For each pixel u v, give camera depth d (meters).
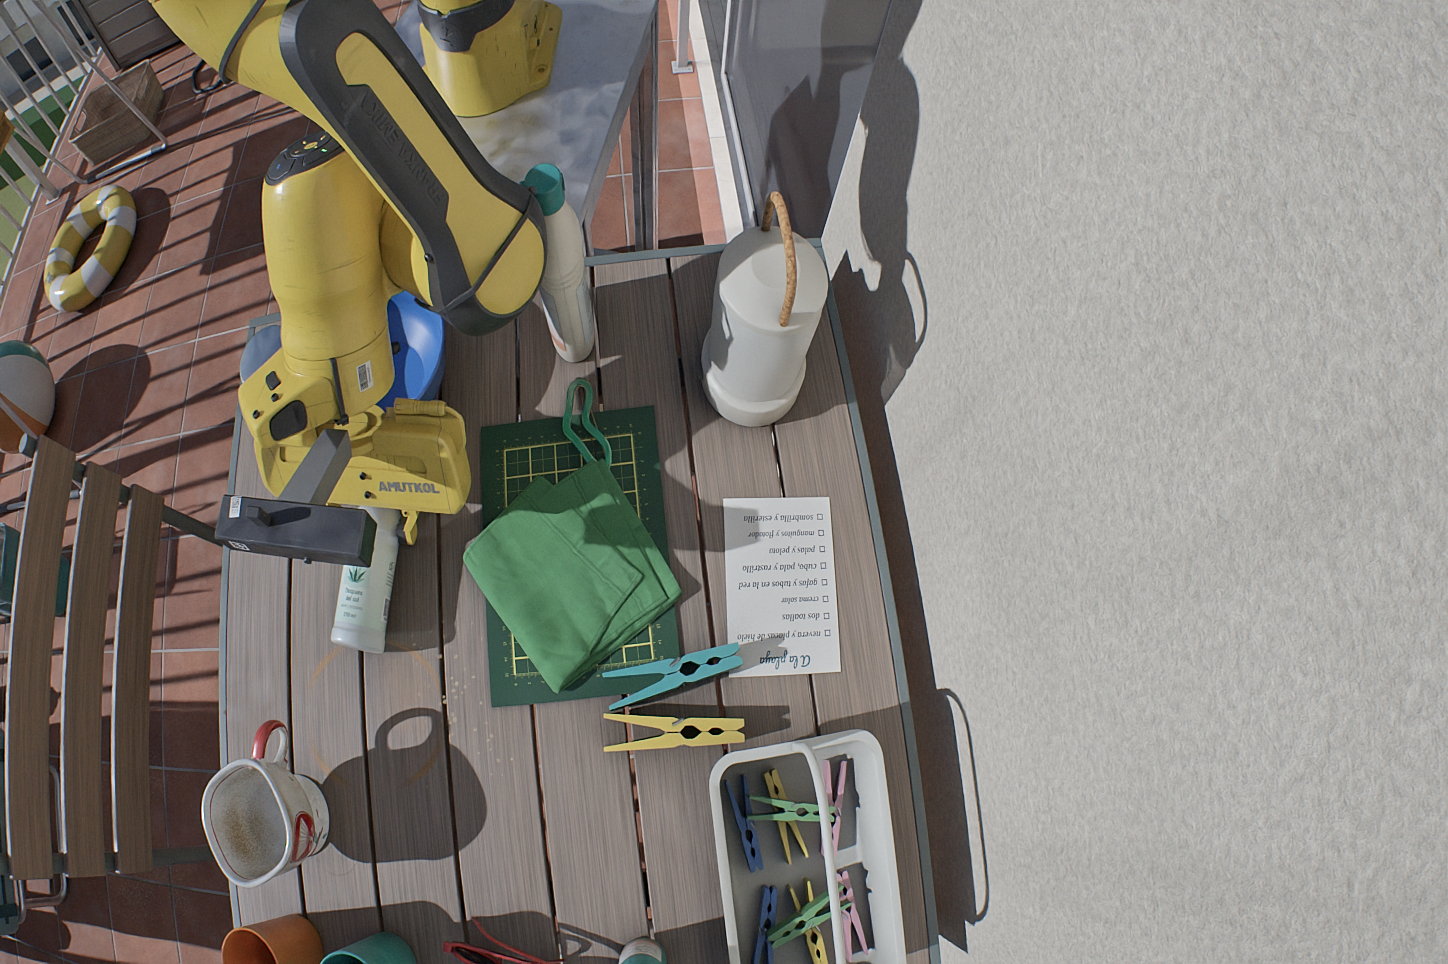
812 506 0.628
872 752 0.502
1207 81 0.213
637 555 0.597
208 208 1.590
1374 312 0.150
